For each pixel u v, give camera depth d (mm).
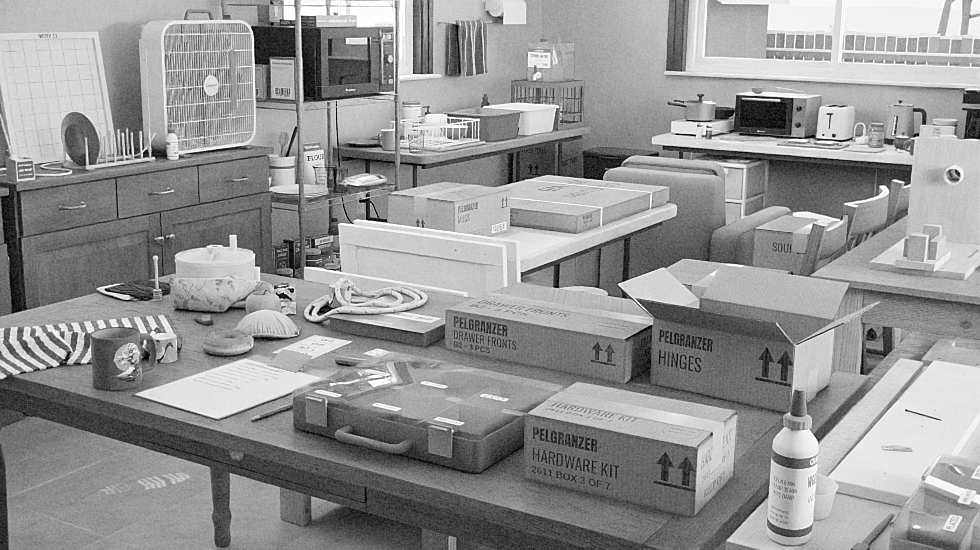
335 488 2062
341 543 3320
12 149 4470
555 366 2389
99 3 4830
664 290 2401
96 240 4433
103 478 3745
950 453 1813
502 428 1904
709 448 1742
